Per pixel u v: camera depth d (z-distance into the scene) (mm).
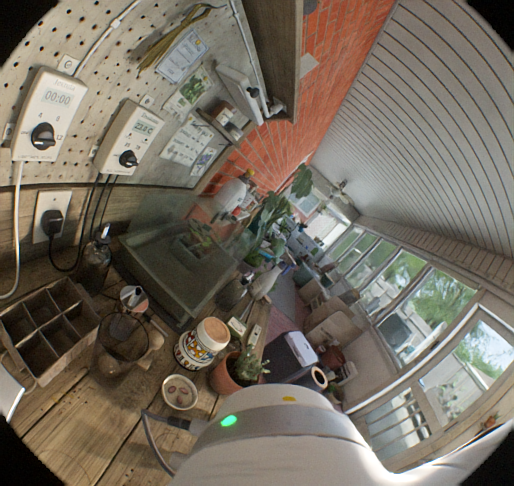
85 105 156
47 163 156
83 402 132
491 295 1030
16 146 75
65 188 212
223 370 313
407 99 1091
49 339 152
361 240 5210
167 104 298
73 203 249
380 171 2698
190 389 289
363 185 3882
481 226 1241
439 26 284
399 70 877
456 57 379
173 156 460
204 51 244
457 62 403
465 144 866
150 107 272
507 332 657
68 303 224
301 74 443
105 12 61
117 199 369
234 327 497
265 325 669
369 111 1684
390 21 514
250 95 322
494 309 913
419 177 1868
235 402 83
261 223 2069
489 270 1161
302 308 3527
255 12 196
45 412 68
